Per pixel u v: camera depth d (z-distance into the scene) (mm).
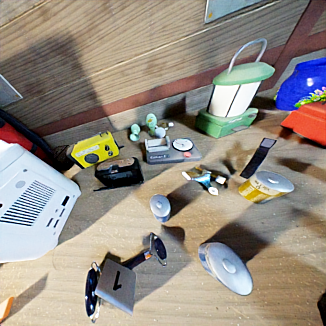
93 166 359
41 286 165
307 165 183
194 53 321
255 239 138
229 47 316
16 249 143
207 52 321
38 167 181
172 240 161
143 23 273
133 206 217
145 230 180
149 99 411
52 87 365
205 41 303
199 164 246
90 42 292
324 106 198
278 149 218
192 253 145
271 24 286
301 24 287
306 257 118
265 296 108
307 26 290
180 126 387
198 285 125
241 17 274
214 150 263
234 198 178
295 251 123
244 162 219
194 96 415
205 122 305
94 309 127
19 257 149
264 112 314
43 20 260
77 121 463
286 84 270
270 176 143
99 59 319
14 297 164
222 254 105
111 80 360
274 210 153
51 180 198
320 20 286
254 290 112
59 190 209
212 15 266
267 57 336
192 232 161
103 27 274
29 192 174
